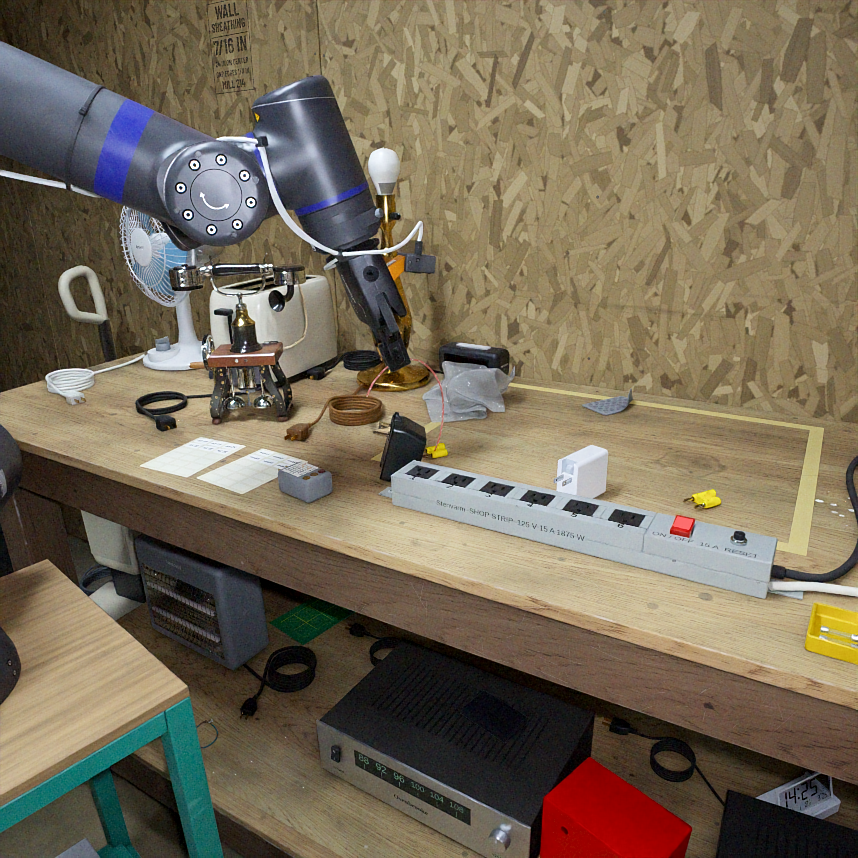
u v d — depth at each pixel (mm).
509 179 1302
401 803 1172
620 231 1227
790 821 1048
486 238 1365
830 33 976
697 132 1112
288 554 880
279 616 1738
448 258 1423
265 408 1255
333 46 1403
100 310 1865
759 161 1079
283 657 1551
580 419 1157
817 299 1098
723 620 640
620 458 1001
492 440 1080
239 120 1589
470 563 748
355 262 862
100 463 1034
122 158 632
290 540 869
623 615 653
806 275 1095
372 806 1204
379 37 1345
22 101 597
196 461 1032
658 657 646
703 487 904
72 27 1779
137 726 756
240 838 1208
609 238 1241
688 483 917
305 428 1104
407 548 781
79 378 1456
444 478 855
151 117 646
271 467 1004
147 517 1025
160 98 1695
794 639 610
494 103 1270
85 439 1131
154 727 774
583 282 1292
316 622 1708
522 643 726
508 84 1245
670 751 1297
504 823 1043
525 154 1271
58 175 648
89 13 1731
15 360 2458
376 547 785
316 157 804
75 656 847
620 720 1352
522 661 734
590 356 1331
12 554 1415
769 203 1090
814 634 609
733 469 954
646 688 664
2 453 901
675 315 1224
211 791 1239
